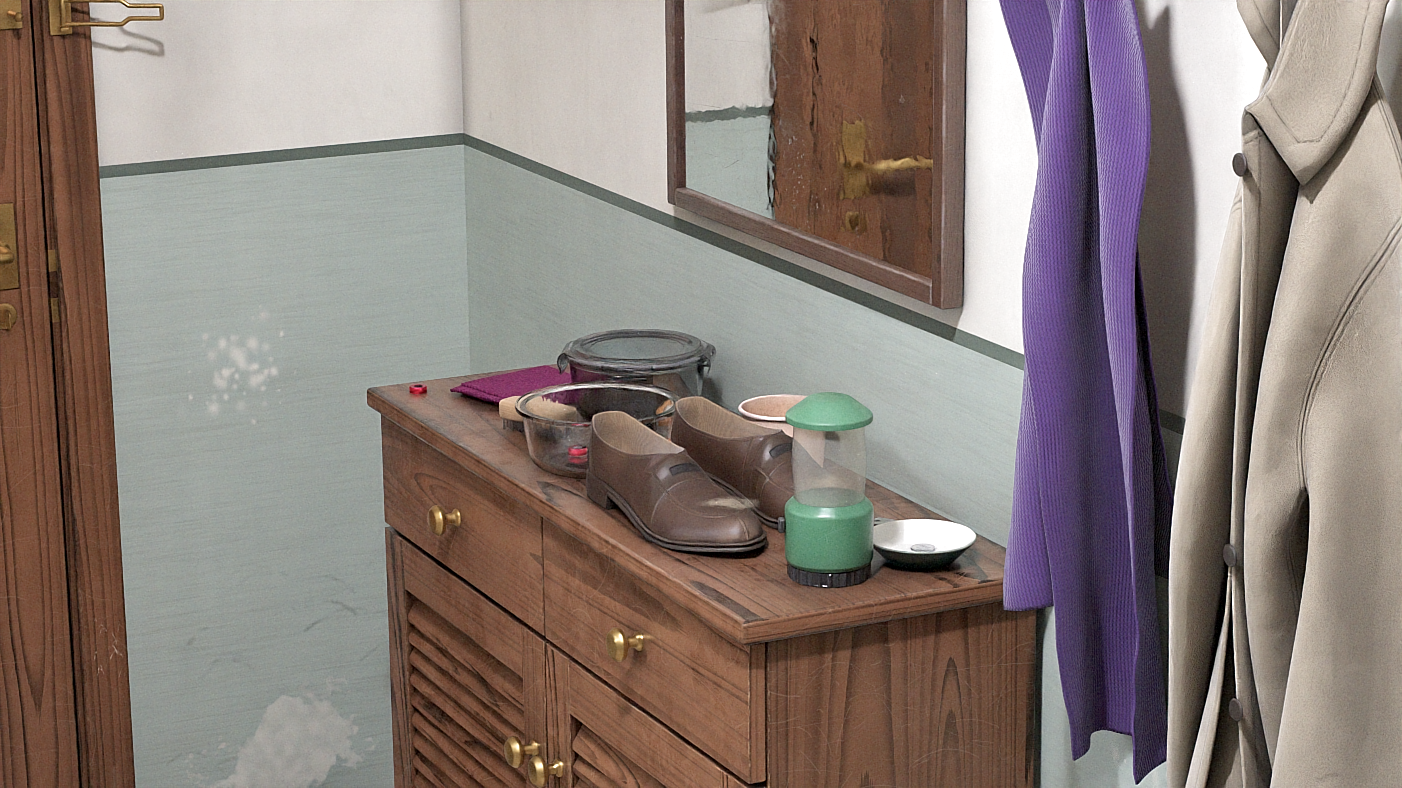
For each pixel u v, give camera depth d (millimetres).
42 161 3987
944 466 3172
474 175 4218
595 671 3210
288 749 4323
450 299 4282
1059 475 2776
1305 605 2399
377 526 4309
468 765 3589
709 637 2952
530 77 4006
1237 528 2434
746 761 2912
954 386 3134
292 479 4237
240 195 4115
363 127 4170
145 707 4216
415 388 3663
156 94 4034
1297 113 2350
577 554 3215
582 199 3905
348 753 4367
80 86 3974
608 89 3796
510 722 3451
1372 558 2414
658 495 3100
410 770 3758
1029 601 2813
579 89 3873
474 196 4227
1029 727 3040
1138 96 2631
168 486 4160
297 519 4254
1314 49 2338
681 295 3680
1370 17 2310
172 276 4098
